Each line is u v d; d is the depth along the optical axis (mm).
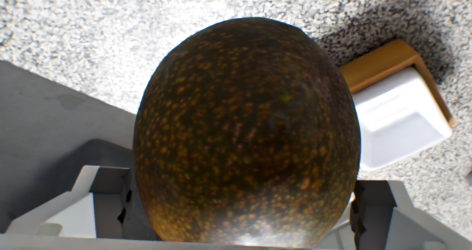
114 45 437
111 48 439
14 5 392
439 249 152
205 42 166
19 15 399
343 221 1492
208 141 152
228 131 150
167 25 430
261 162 150
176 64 167
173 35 439
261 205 155
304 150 152
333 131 159
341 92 170
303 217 162
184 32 439
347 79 480
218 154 151
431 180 704
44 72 447
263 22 170
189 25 434
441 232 159
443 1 460
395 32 480
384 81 464
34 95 1790
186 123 156
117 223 176
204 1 418
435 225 162
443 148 647
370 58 482
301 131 152
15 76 1711
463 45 508
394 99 512
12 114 1842
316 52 169
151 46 444
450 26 485
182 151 156
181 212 162
